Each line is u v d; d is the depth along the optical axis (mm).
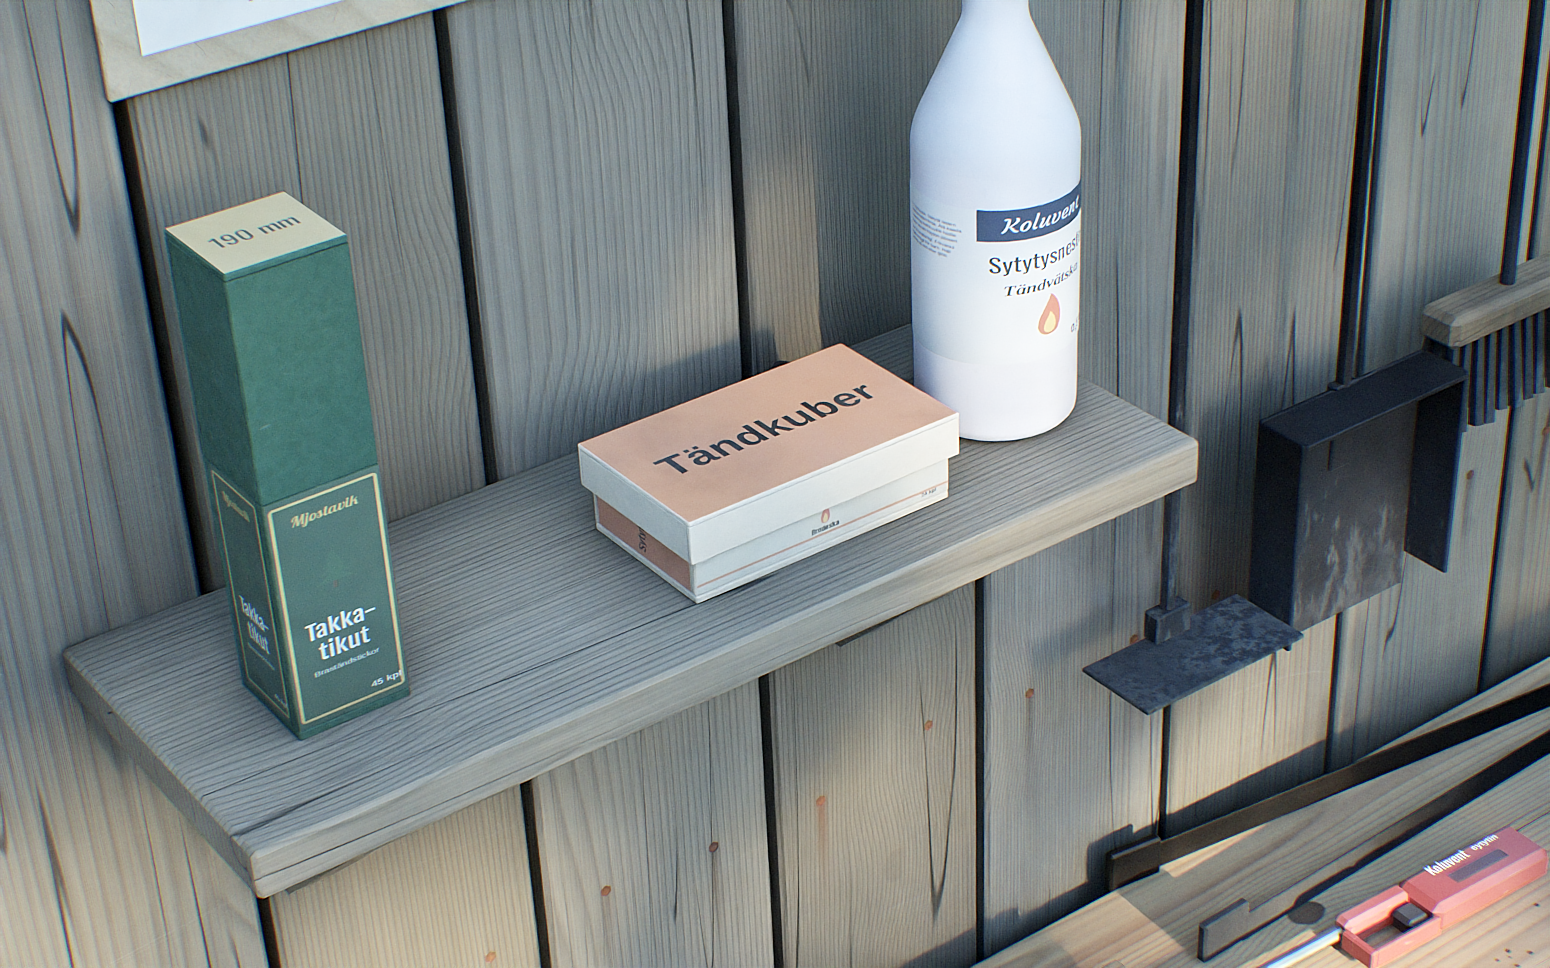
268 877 988
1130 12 1308
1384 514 1512
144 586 1111
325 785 1013
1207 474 1489
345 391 983
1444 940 1510
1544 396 1651
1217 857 1580
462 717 1046
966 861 1504
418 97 1092
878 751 1422
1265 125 1399
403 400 1149
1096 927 1533
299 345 963
